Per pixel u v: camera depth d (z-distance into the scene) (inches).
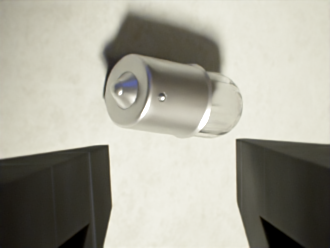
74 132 7.42
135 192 7.88
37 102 7.18
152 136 7.91
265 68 8.59
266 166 4.52
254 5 8.39
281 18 8.62
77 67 7.35
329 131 9.24
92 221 4.87
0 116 7.00
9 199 3.34
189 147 8.17
